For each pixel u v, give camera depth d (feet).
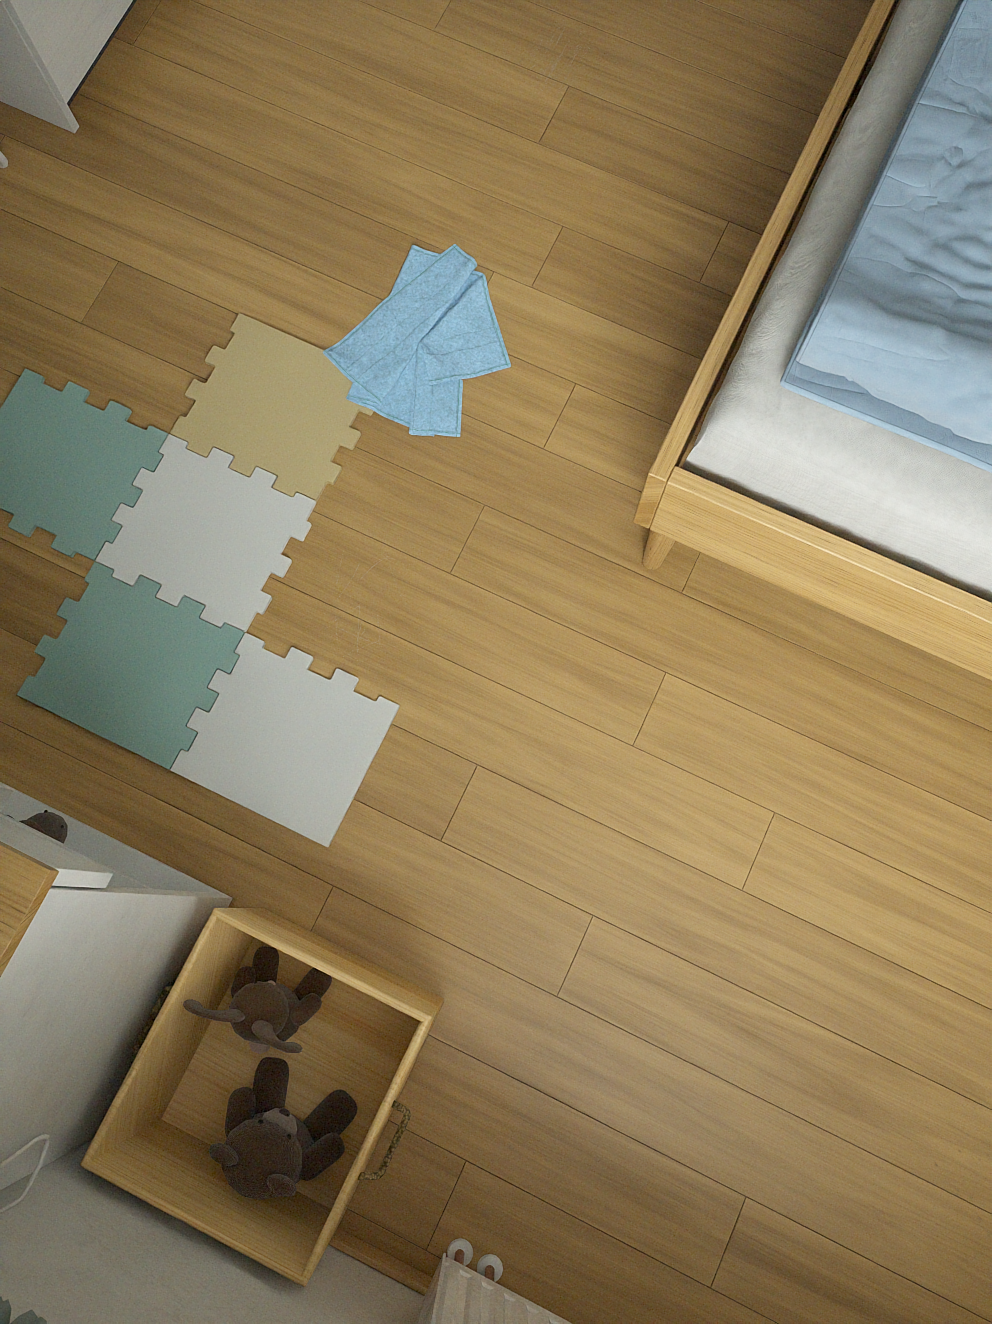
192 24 6.975
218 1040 5.583
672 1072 5.567
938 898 5.744
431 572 6.163
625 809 5.861
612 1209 5.429
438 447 6.329
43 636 6.067
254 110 6.834
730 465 4.839
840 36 6.912
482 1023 5.627
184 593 6.114
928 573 4.911
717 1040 5.599
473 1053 5.595
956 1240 5.386
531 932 5.724
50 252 6.628
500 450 6.321
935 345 4.149
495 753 5.934
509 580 6.148
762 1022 5.616
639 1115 5.523
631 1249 5.389
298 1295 4.545
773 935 5.710
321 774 5.884
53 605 6.140
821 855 5.798
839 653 6.038
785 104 6.808
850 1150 5.479
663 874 5.784
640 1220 5.417
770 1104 5.529
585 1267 5.373
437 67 6.891
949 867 5.779
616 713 5.976
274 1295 4.438
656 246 6.601
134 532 6.196
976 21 4.593
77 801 5.897
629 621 6.089
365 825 5.855
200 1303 4.079
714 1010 5.631
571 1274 5.367
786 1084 5.549
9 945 3.187
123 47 6.942
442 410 6.347
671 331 6.477
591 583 6.140
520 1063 5.583
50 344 6.494
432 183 6.710
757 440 4.646
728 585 6.130
